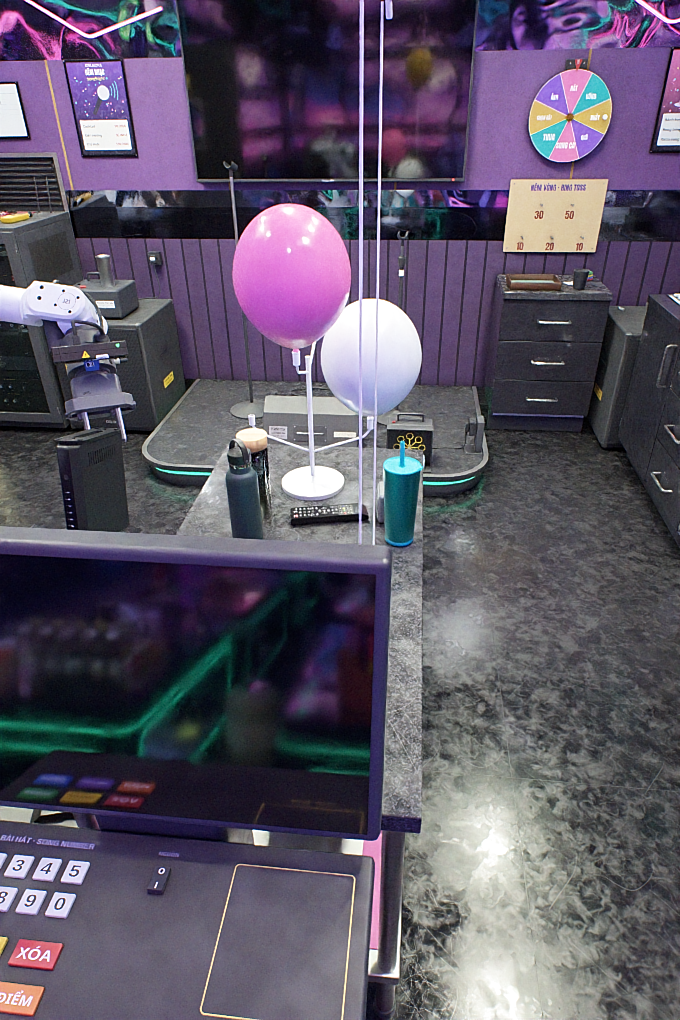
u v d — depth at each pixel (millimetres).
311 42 3155
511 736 1956
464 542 2827
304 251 1218
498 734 1963
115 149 3558
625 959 1444
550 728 1980
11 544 594
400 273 3246
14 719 653
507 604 2473
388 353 1455
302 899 654
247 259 1244
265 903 651
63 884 669
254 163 3462
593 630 2346
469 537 2859
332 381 1527
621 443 3507
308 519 1598
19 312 1215
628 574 2622
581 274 3307
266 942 621
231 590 582
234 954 612
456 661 2223
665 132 3252
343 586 569
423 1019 1353
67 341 1191
